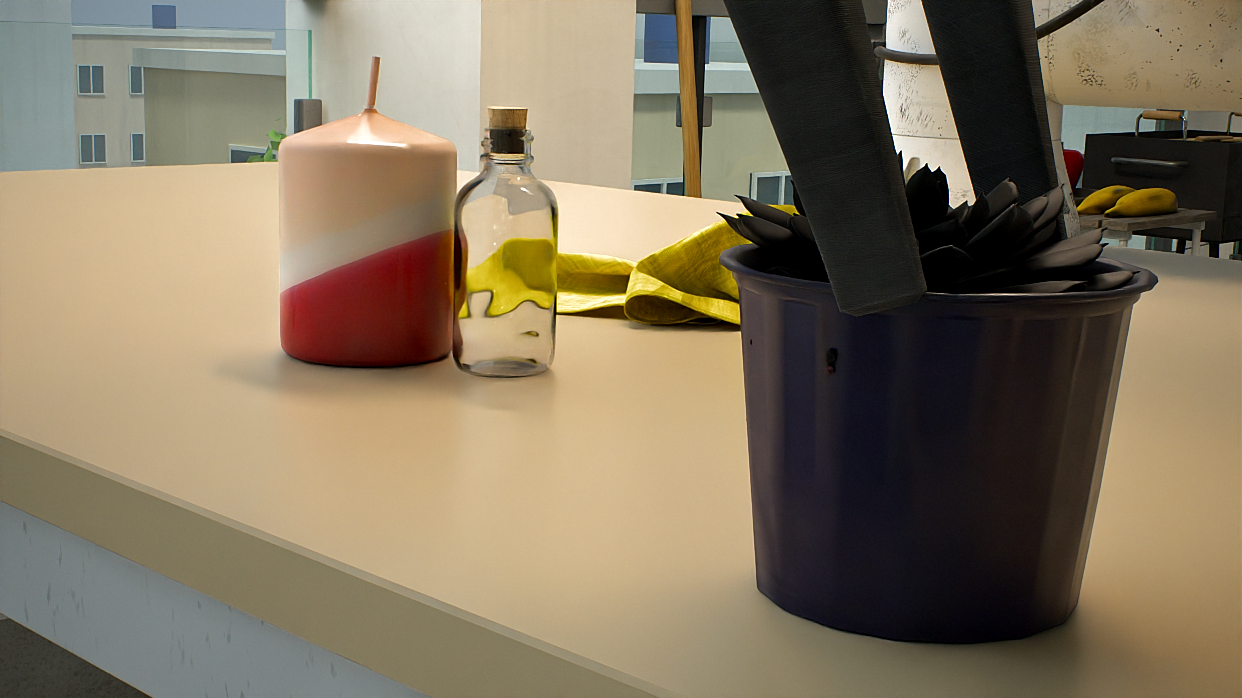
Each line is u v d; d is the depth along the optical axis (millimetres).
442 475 492
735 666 348
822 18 325
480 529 439
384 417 563
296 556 420
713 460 518
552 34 1848
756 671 346
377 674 418
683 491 482
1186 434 573
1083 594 401
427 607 384
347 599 406
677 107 2460
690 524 449
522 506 462
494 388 615
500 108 626
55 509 509
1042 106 414
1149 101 1019
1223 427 586
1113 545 441
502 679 368
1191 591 405
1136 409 611
